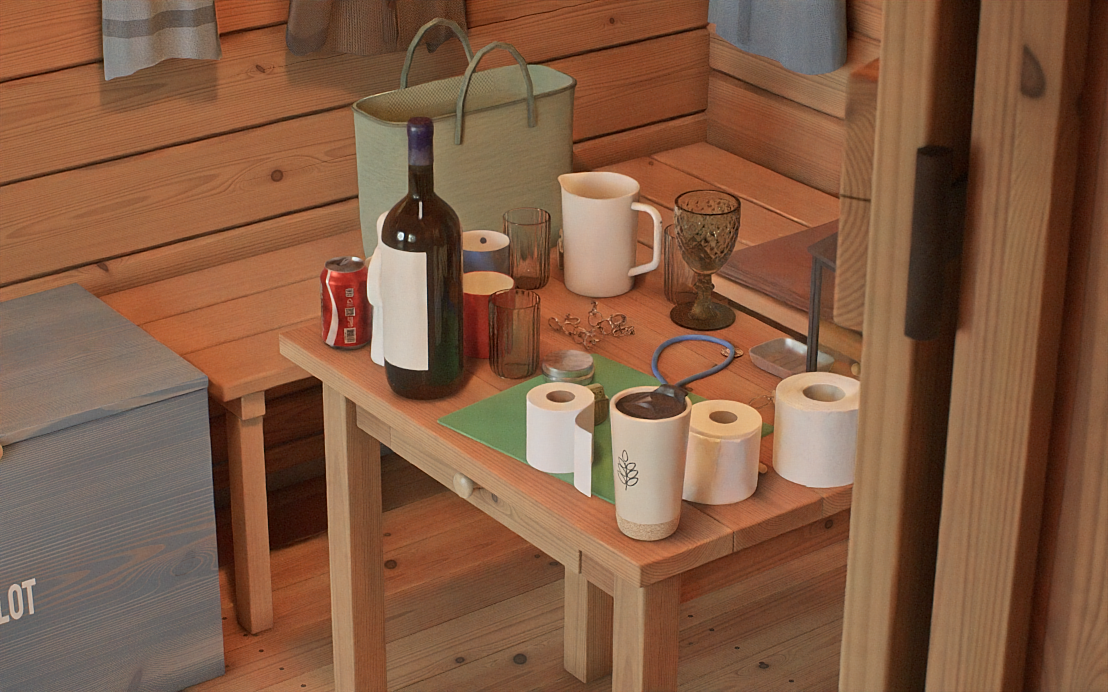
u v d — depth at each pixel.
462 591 3.831
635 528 2.619
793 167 4.302
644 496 2.596
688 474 2.702
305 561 3.916
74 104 3.654
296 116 3.919
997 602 0.839
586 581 3.507
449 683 3.582
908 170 0.839
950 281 0.878
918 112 0.829
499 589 3.838
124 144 3.732
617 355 3.075
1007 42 0.789
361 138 3.761
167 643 3.510
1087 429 0.802
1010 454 0.816
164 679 3.529
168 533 3.444
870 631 0.918
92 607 3.406
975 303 0.832
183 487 3.433
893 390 0.874
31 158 3.640
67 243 3.730
